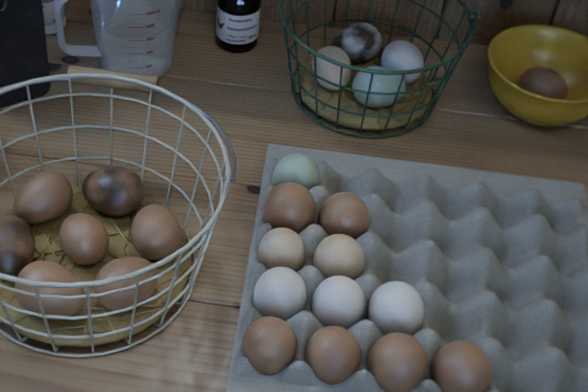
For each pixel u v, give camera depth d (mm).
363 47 1011
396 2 1076
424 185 875
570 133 989
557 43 1027
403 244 855
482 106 1016
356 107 981
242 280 833
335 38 1021
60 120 979
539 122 970
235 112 997
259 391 722
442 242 853
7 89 824
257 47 1080
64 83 1023
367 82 957
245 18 1036
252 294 787
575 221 865
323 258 788
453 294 820
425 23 1088
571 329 774
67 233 800
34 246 806
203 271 839
